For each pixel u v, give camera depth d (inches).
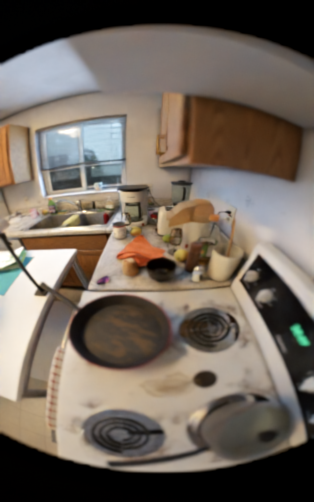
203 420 5.30
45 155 43.60
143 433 3.98
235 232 27.31
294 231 13.70
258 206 19.77
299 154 9.82
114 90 5.49
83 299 19.62
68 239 42.71
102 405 6.75
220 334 14.98
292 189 12.85
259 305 15.29
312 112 4.00
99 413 5.73
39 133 35.53
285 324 10.77
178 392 8.83
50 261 28.63
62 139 39.37
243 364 11.23
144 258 27.43
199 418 5.67
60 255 30.83
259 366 10.58
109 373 10.50
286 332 10.25
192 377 10.45
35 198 52.67
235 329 15.73
